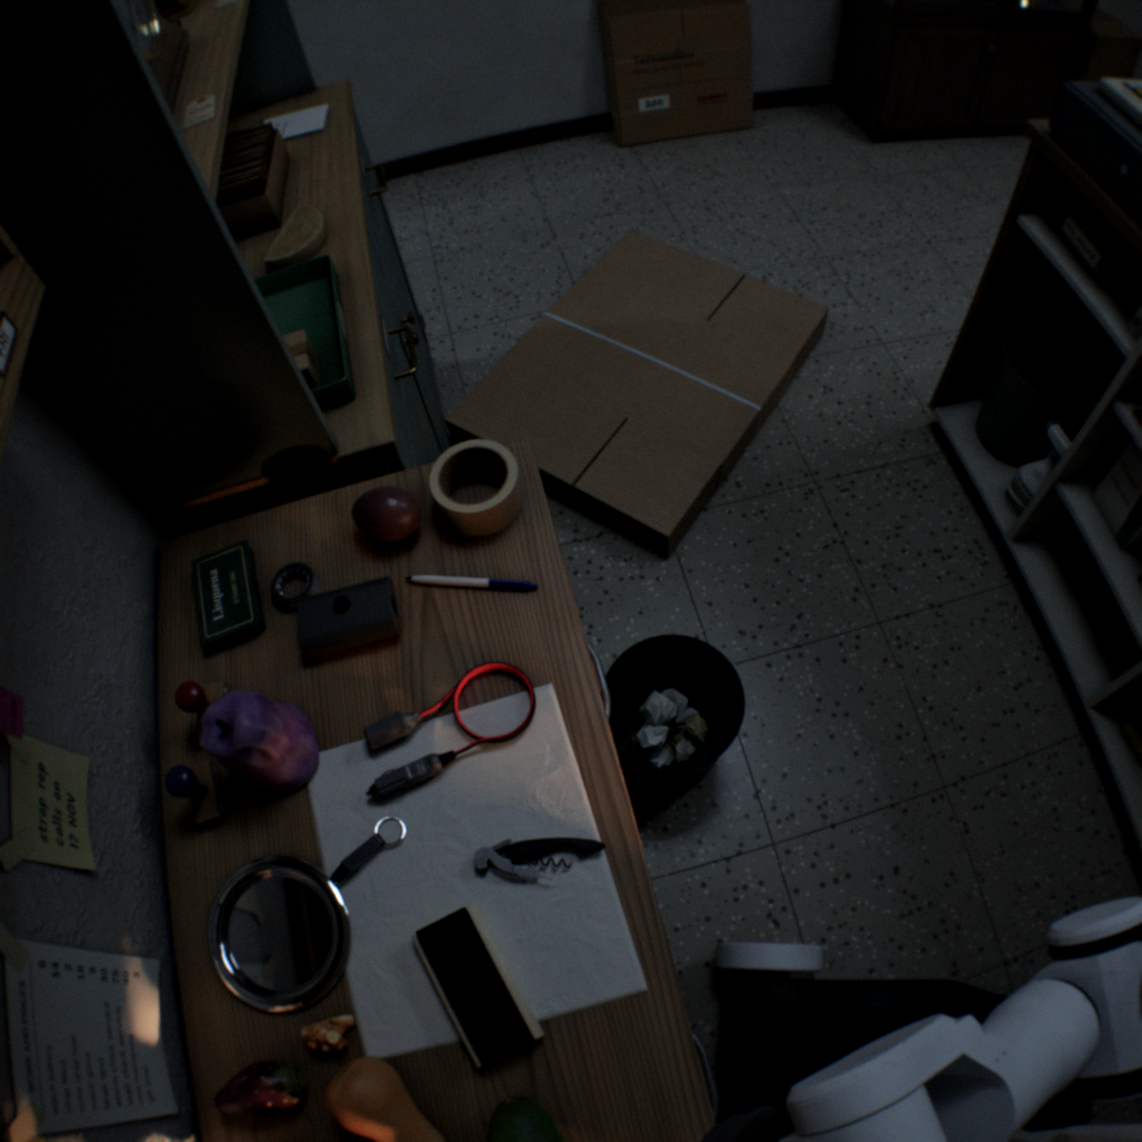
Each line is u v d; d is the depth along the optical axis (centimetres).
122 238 57.7
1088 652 149.3
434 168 264.4
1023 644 162.3
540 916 65.8
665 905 147.9
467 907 65.0
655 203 241.3
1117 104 93.6
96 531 75.4
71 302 61.4
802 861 148.4
